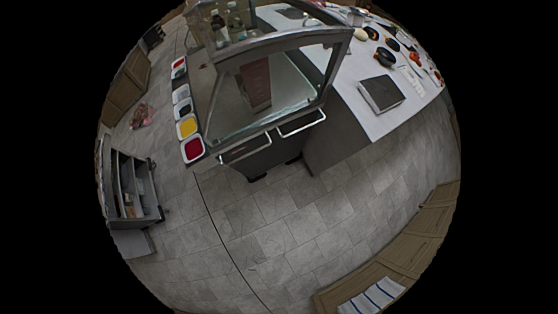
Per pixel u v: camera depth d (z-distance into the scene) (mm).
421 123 1448
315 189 1272
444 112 1563
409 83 475
